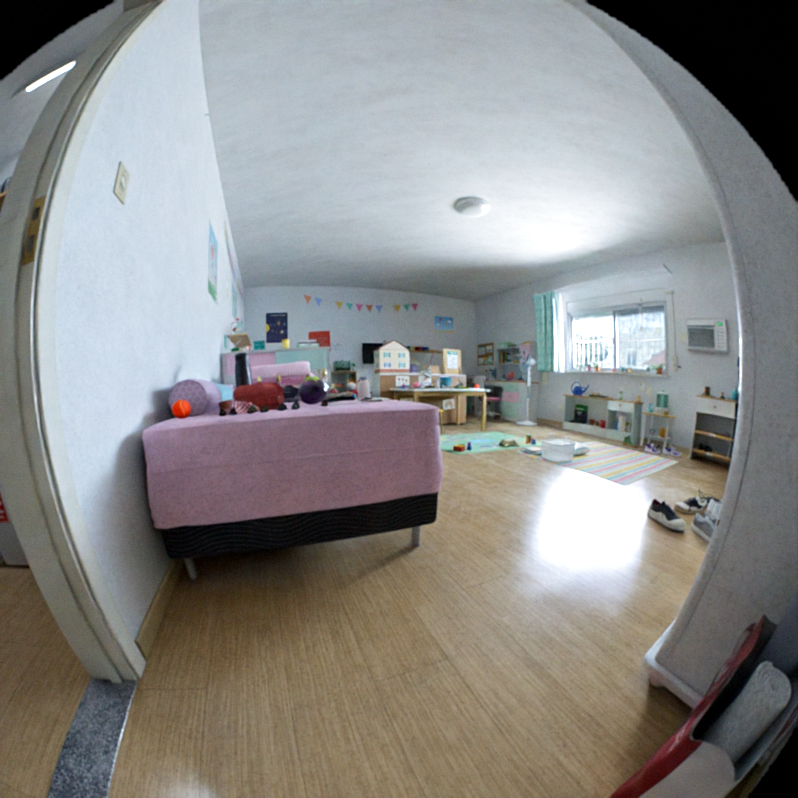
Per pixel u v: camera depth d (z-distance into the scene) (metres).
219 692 0.528
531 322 4.727
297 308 5.287
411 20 0.414
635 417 2.918
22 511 0.367
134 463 0.755
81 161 0.283
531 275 4.125
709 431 1.996
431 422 0.940
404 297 5.751
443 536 1.226
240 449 0.805
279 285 5.048
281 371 2.161
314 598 0.880
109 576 0.533
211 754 0.378
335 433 0.865
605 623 0.604
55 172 0.228
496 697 0.488
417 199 2.393
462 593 0.857
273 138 1.439
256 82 0.862
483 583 0.891
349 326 5.629
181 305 1.234
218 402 1.277
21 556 0.850
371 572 1.009
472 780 0.323
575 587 0.784
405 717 0.478
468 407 6.066
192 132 0.888
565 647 0.572
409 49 0.643
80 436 0.488
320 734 0.447
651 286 2.374
